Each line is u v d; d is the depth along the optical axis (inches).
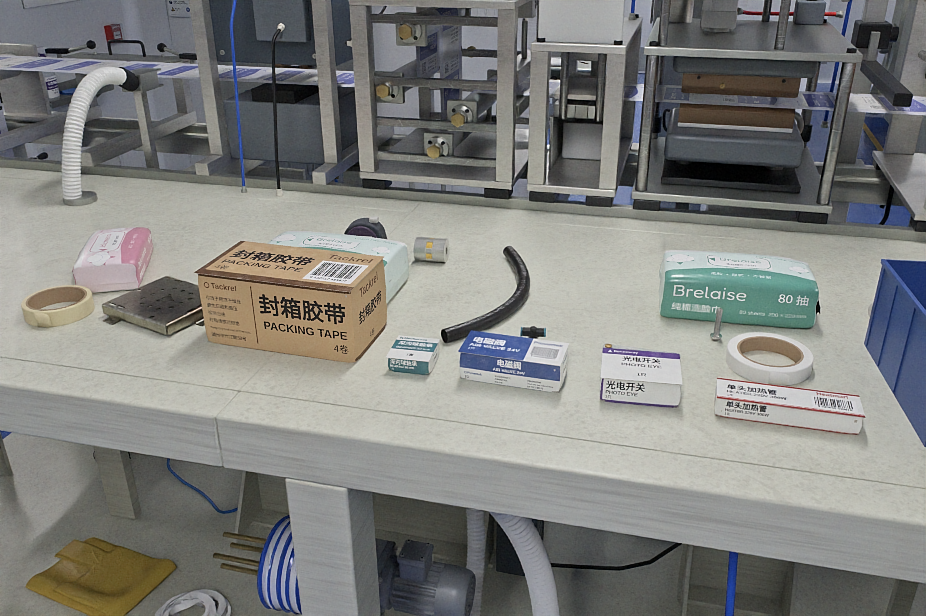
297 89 69.19
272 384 40.67
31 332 45.70
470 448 35.84
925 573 32.31
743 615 76.25
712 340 44.65
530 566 48.78
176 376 41.39
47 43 161.55
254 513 87.57
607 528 35.24
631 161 76.11
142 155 193.77
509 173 63.04
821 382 40.70
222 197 66.76
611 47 57.25
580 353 43.40
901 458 35.11
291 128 70.01
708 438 36.46
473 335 41.68
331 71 65.93
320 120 69.04
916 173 65.47
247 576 80.85
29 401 40.77
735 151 62.15
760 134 62.38
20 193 67.83
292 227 60.50
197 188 68.90
